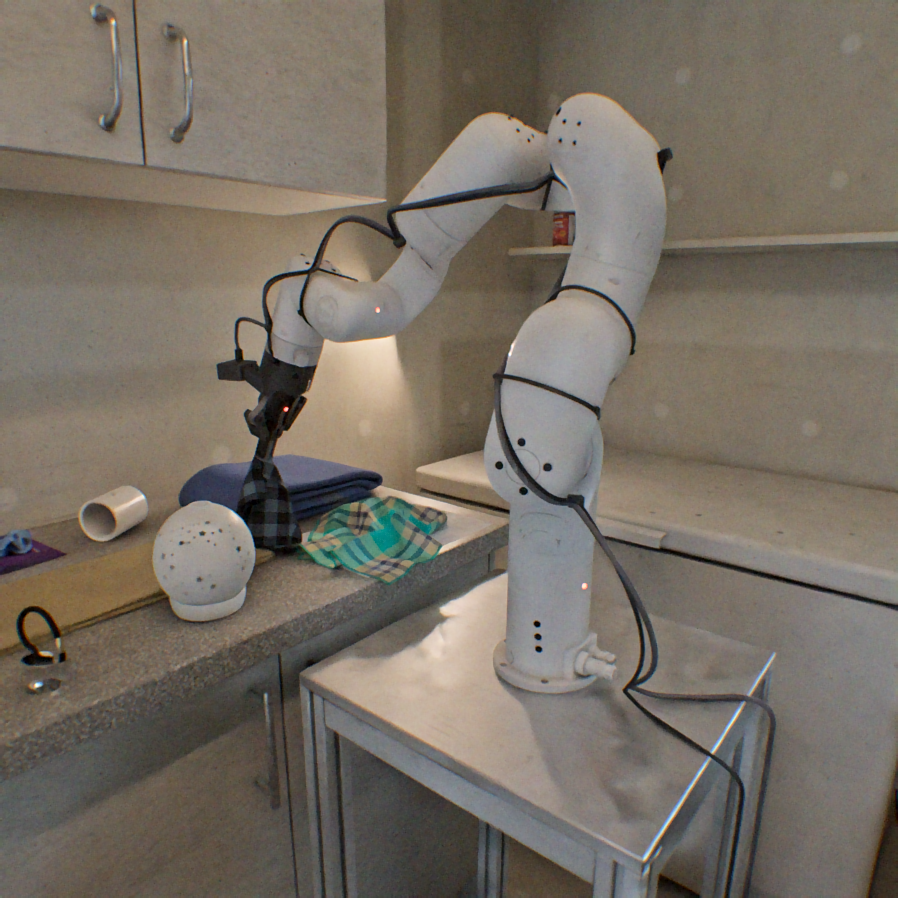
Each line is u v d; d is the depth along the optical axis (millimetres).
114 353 1164
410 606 1024
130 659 695
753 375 1749
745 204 1686
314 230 1456
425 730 649
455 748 622
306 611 810
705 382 1835
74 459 1138
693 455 1894
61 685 642
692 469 1689
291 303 837
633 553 1343
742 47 1622
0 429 1042
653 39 1759
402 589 942
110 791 684
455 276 1844
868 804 1122
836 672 1124
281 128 994
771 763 1226
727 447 1826
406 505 1103
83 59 771
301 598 844
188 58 825
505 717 669
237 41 917
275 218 1375
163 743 726
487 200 694
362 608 884
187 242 1236
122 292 1158
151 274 1193
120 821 698
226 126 925
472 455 1837
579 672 715
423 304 860
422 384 1805
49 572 899
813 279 1615
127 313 1171
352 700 698
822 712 1150
